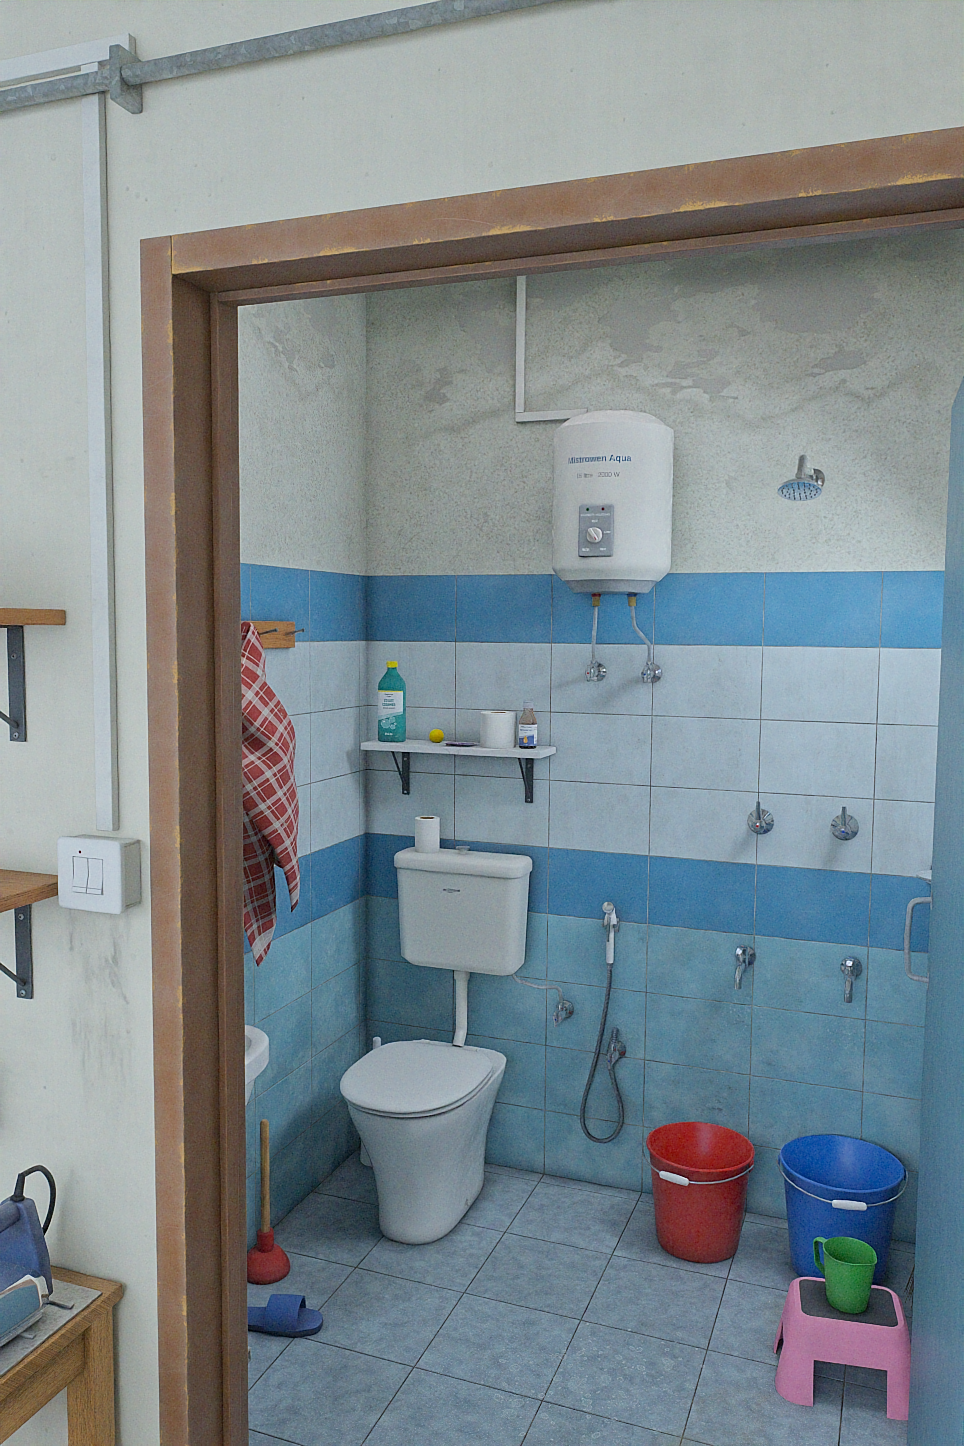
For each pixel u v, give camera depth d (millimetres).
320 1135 3292
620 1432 2292
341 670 3304
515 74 1152
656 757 3155
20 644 1427
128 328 1341
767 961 3089
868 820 2967
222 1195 1471
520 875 3189
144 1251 1438
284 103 1246
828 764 2992
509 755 3150
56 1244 1490
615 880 3225
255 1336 2591
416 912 3303
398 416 3355
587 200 1127
